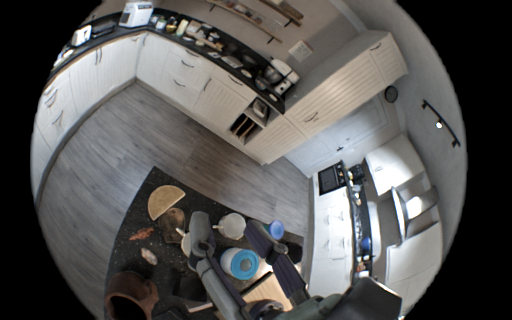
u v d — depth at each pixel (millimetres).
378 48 466
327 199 2162
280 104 1349
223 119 1552
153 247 281
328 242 1664
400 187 1216
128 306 86
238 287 358
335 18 668
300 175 2764
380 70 618
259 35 1135
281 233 426
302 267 1686
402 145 1302
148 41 789
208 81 1178
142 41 766
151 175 374
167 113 1482
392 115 1262
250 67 1350
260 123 1512
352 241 1343
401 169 1223
